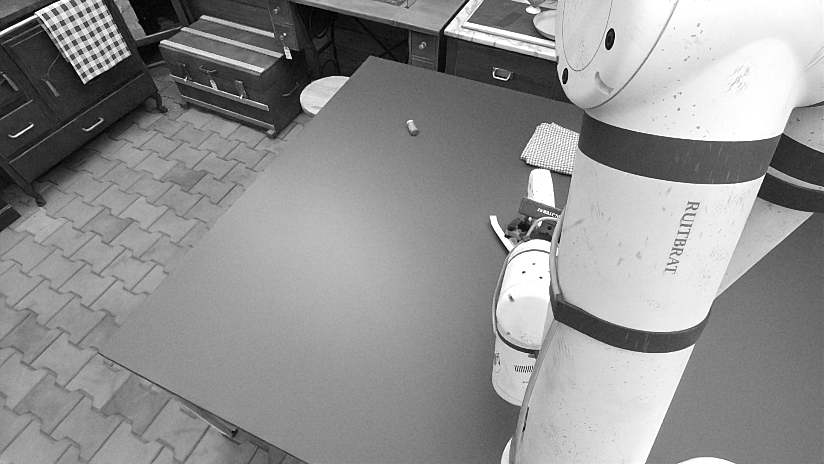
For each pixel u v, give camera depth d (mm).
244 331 956
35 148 2052
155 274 1938
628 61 221
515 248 752
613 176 276
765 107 230
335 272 1051
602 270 304
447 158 1299
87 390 1622
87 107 2219
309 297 1008
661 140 249
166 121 2606
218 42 2402
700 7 204
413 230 1130
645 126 251
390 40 2384
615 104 255
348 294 1013
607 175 280
